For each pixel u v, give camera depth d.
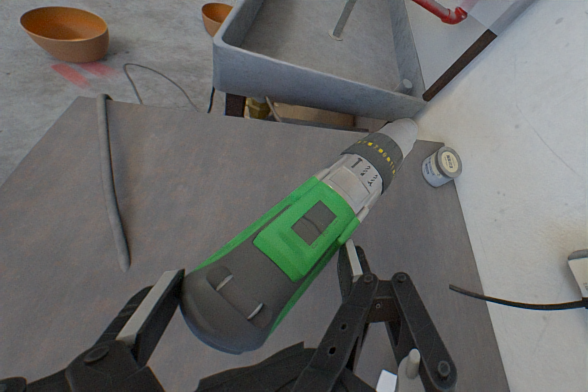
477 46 0.533
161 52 0.934
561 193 0.359
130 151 0.224
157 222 0.210
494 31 0.503
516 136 0.448
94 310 0.161
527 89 0.454
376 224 0.356
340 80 0.503
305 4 0.760
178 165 0.244
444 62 0.710
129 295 0.176
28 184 0.171
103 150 0.201
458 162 0.489
